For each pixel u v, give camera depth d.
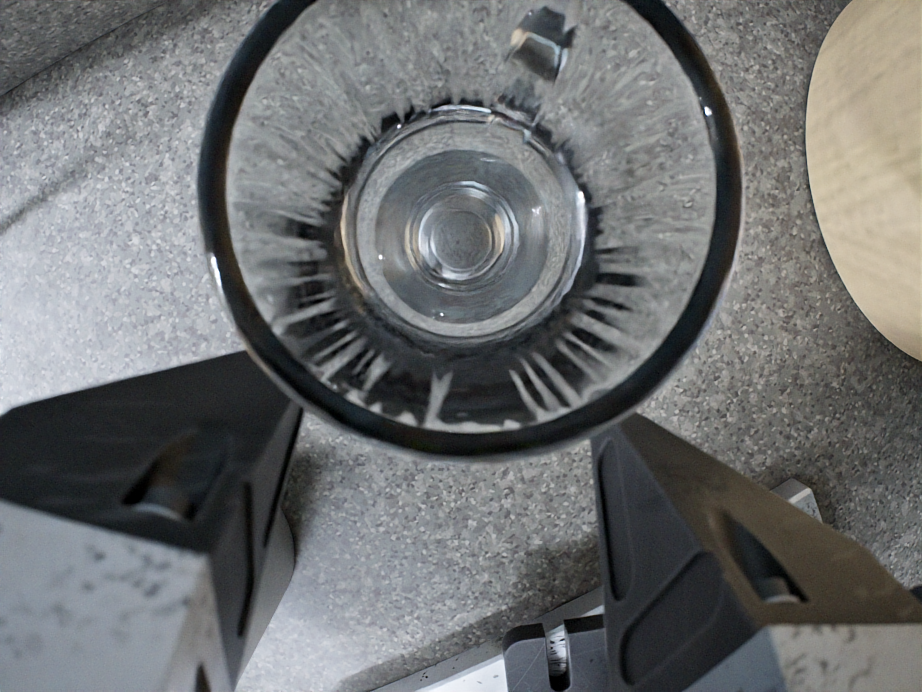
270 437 0.071
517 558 0.227
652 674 0.071
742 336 0.216
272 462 0.075
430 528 0.225
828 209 0.197
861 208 0.174
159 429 0.066
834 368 0.217
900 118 0.140
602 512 0.101
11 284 0.214
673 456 0.094
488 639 0.232
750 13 0.200
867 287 0.194
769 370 0.218
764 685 0.050
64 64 0.203
